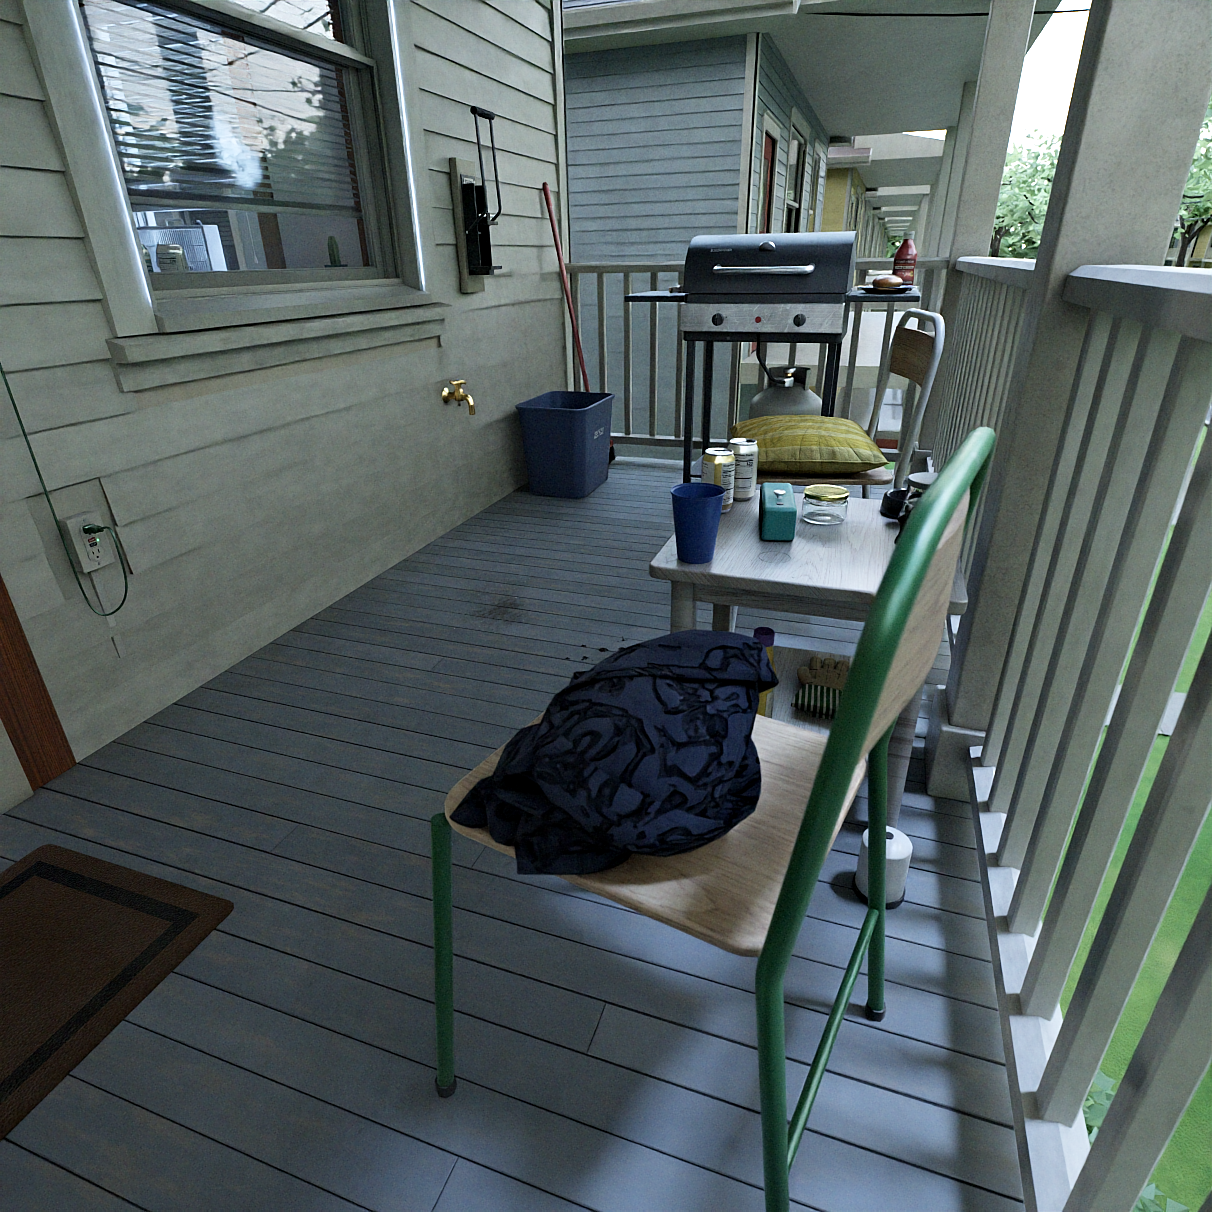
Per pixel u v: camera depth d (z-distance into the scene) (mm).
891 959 1121
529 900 1236
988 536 1251
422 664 1966
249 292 1937
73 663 1574
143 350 1574
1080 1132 775
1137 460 833
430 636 2111
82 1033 1029
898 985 1081
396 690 1848
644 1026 1030
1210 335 564
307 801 1473
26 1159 890
